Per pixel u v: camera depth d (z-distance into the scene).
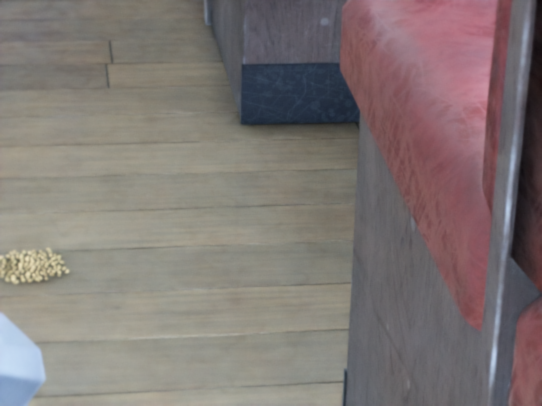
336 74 2.226
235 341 1.686
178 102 2.311
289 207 1.998
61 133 2.188
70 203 1.983
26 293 1.766
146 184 2.044
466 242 0.968
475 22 1.223
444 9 1.253
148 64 2.452
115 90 2.345
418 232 1.145
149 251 1.871
